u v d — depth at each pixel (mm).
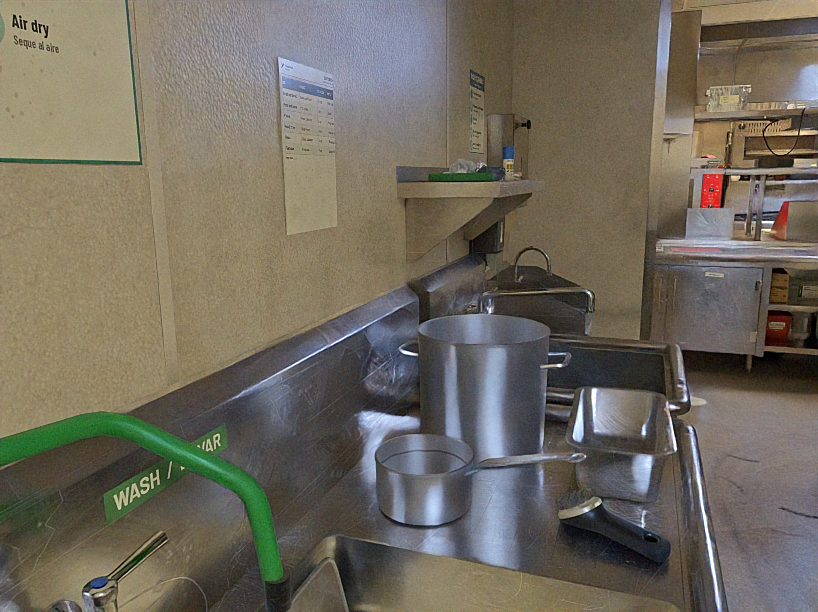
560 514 981
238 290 947
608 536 935
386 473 1000
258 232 987
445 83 1824
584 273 2726
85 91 670
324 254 1195
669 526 988
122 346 740
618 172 2604
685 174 4884
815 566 2339
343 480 1150
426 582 935
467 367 1153
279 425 944
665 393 1620
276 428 936
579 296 2646
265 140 990
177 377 829
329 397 1092
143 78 744
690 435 1245
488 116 2301
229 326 931
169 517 729
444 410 1196
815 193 6980
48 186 637
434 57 1721
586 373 2021
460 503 1006
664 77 2478
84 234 681
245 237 956
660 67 2476
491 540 955
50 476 590
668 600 817
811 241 4710
